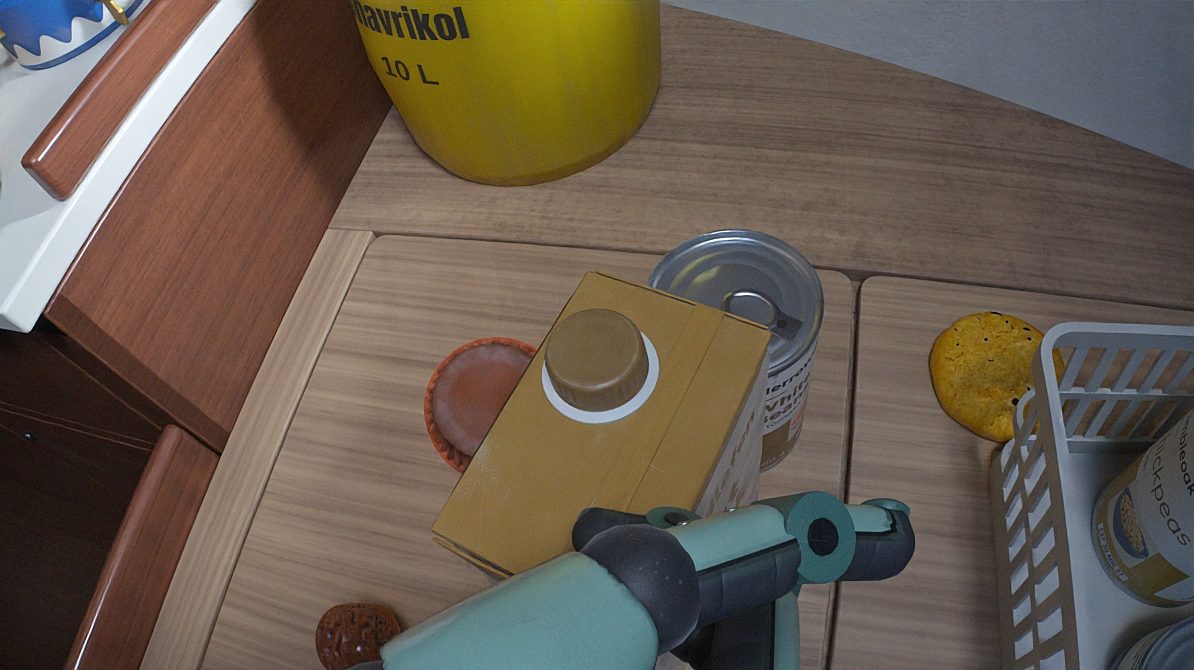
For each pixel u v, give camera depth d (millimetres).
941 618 328
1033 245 429
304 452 424
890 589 339
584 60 430
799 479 376
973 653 317
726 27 577
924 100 506
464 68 417
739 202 477
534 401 202
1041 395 272
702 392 196
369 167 547
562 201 499
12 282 284
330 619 335
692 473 185
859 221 457
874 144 489
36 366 377
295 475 417
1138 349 283
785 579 104
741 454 221
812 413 394
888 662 322
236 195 423
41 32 363
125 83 326
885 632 329
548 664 79
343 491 408
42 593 995
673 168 501
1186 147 440
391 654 81
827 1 534
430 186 525
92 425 472
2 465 927
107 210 329
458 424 342
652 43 475
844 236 452
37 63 380
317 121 491
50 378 392
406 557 382
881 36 526
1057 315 402
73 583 999
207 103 386
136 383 360
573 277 464
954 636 322
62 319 308
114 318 341
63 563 1019
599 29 420
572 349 194
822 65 538
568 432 196
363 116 547
